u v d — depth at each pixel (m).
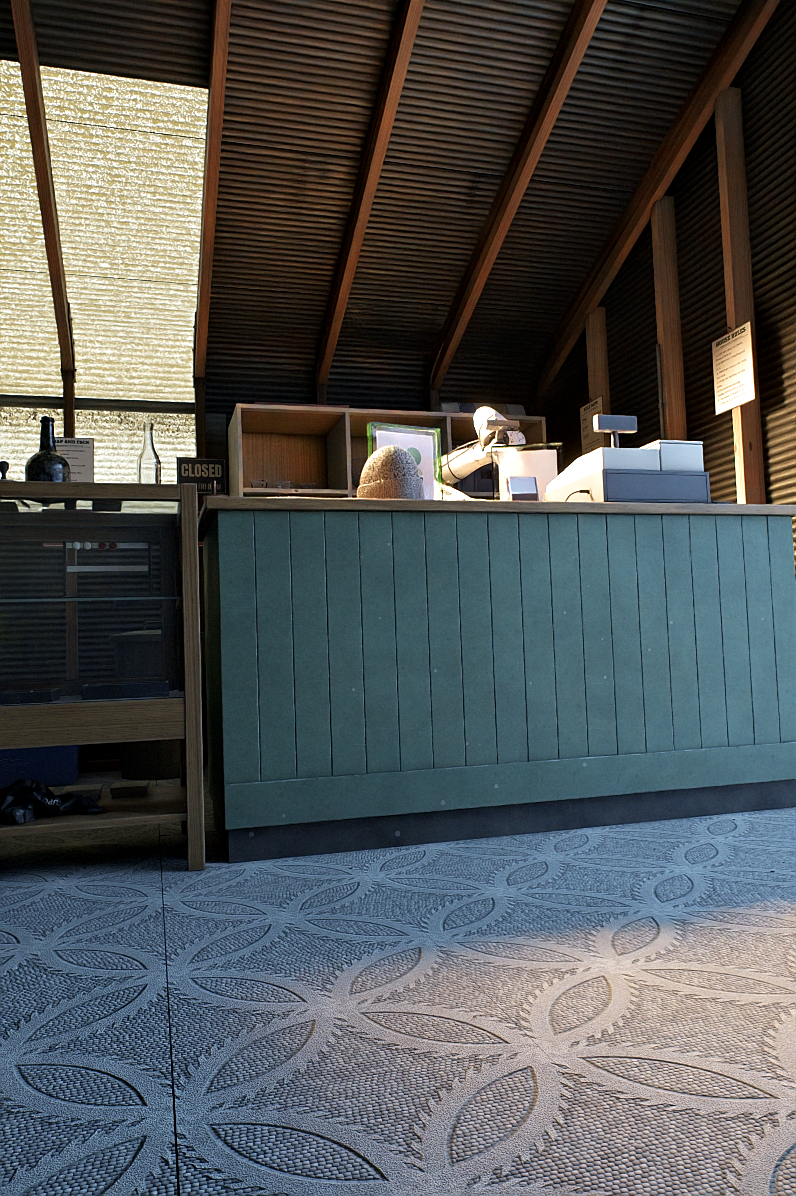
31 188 3.370
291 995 1.313
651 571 2.513
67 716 2.042
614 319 4.166
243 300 4.047
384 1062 1.089
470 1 2.951
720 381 3.253
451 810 2.322
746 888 1.789
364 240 3.823
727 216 3.204
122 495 2.107
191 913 1.750
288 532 2.231
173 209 3.544
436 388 4.576
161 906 1.806
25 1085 1.063
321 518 2.257
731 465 3.346
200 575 4.194
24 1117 0.988
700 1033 1.139
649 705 2.483
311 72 3.098
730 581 2.584
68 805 2.157
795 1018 1.174
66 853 2.335
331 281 4.014
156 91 3.086
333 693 2.235
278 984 1.358
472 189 3.655
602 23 3.084
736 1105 0.961
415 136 3.386
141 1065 1.104
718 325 3.412
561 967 1.388
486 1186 0.832
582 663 2.434
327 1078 1.054
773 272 3.104
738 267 3.196
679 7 3.070
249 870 2.082
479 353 4.605
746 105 3.232
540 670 2.397
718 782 2.514
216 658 2.299
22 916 1.770
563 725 2.405
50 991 1.362
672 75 3.299
